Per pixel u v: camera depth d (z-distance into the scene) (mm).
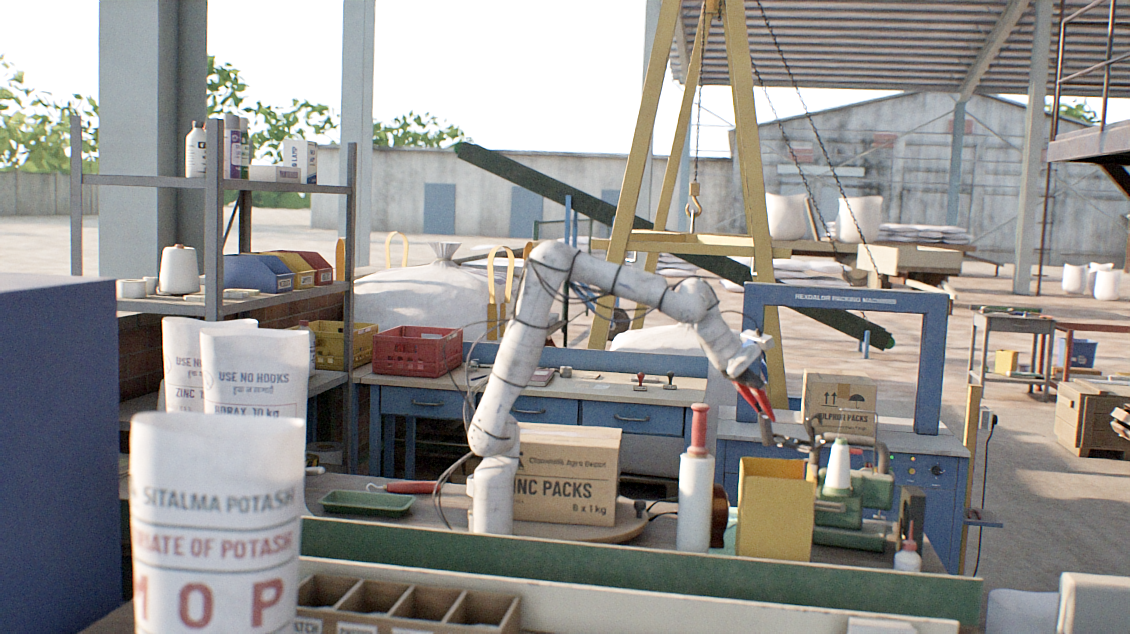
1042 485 6639
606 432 2648
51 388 1878
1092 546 5399
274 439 1500
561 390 4253
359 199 12852
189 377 2721
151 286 3401
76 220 3175
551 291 2192
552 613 1977
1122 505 6222
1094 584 2136
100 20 4319
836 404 4120
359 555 2303
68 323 1917
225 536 1496
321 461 4517
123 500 2387
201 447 1493
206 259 3116
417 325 5092
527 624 1988
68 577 1958
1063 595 2177
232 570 1496
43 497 1872
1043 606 2652
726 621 1922
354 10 12607
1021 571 4974
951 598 2097
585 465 2498
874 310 4210
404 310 5118
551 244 2191
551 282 2184
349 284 4225
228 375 2493
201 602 1497
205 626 1497
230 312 3225
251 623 1504
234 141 3387
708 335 2200
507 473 2331
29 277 2005
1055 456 7489
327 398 5216
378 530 2289
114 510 2100
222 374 2493
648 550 2192
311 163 4002
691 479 2326
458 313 5095
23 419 1805
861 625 1837
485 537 2249
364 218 13288
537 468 2510
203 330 2547
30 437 1827
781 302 4268
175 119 4713
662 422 4196
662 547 2517
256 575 1504
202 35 4676
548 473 2509
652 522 2715
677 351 5795
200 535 1498
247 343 2479
